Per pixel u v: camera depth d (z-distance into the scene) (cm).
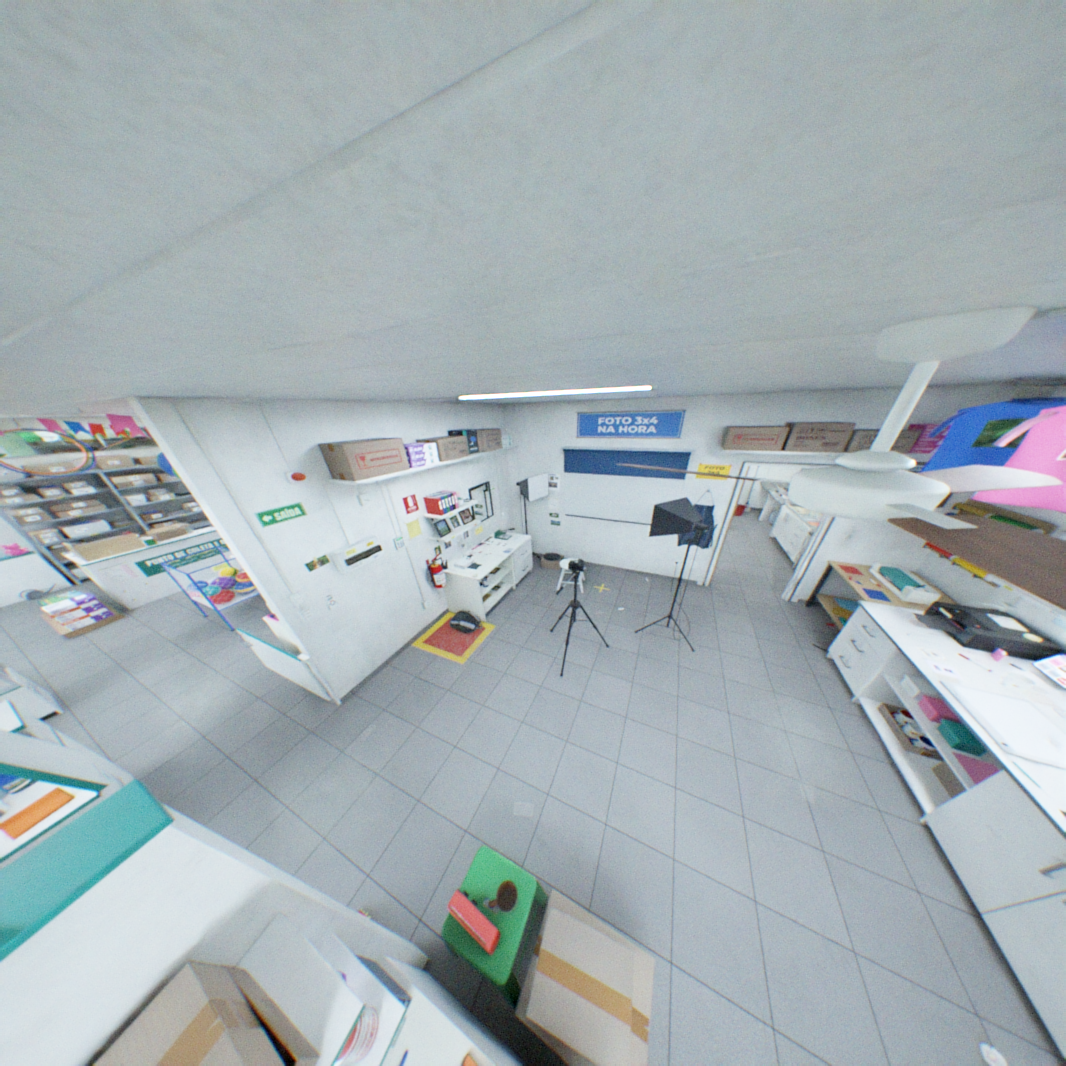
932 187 15.3
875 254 22.1
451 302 29.3
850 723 212.2
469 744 205.8
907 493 45.2
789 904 136.2
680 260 22.2
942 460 187.9
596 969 98.9
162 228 16.8
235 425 151.2
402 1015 61.5
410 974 95.1
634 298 29.6
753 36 8.8
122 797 42.7
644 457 324.3
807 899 137.5
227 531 155.9
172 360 53.2
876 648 212.4
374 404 216.8
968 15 8.5
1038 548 31.4
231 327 35.2
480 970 112.2
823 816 164.9
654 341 49.1
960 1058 103.4
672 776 184.7
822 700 229.1
